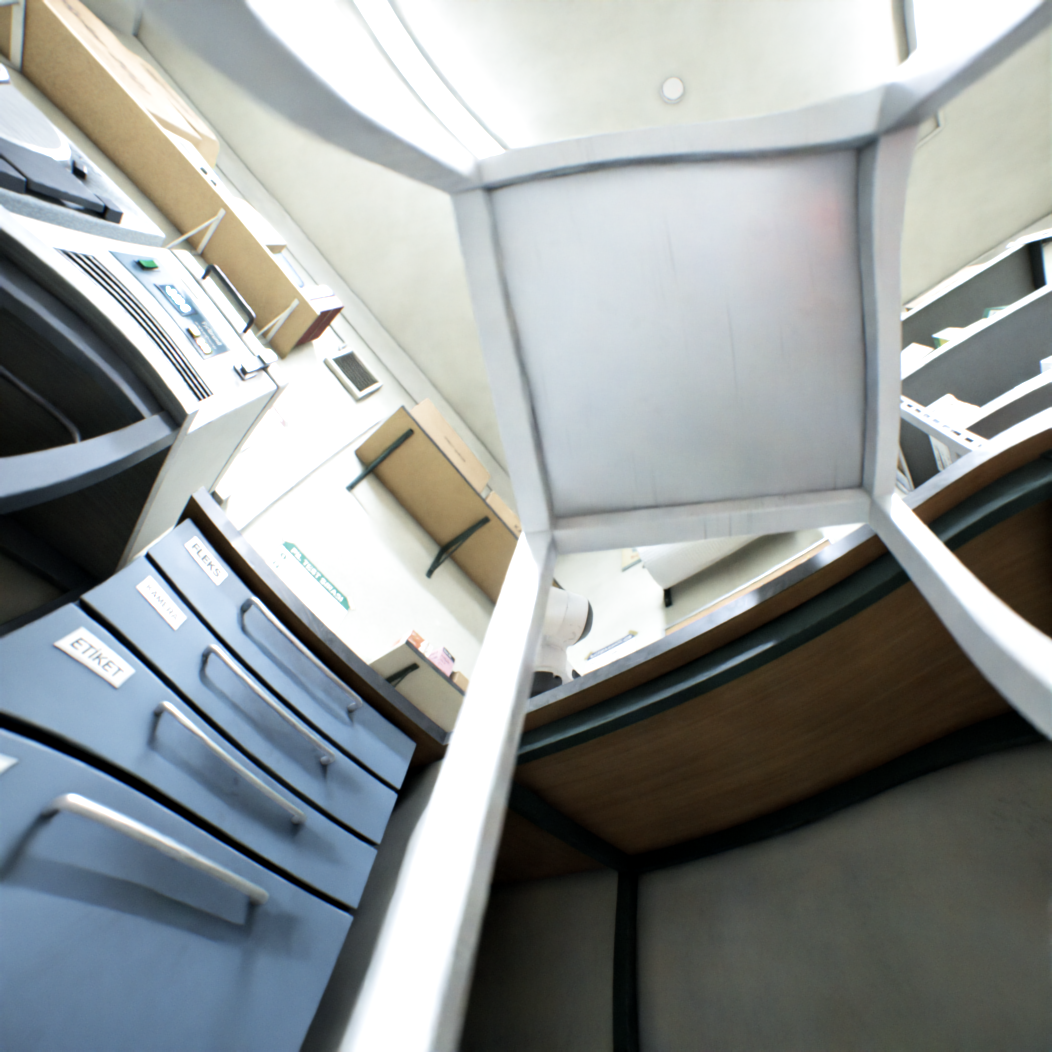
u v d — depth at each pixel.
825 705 0.654
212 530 0.634
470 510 1.947
